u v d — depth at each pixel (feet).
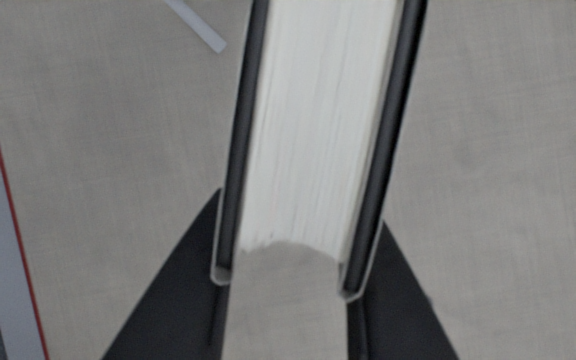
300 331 2.098
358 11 0.397
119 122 1.998
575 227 2.088
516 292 2.107
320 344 2.106
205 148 2.016
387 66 0.402
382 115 0.406
